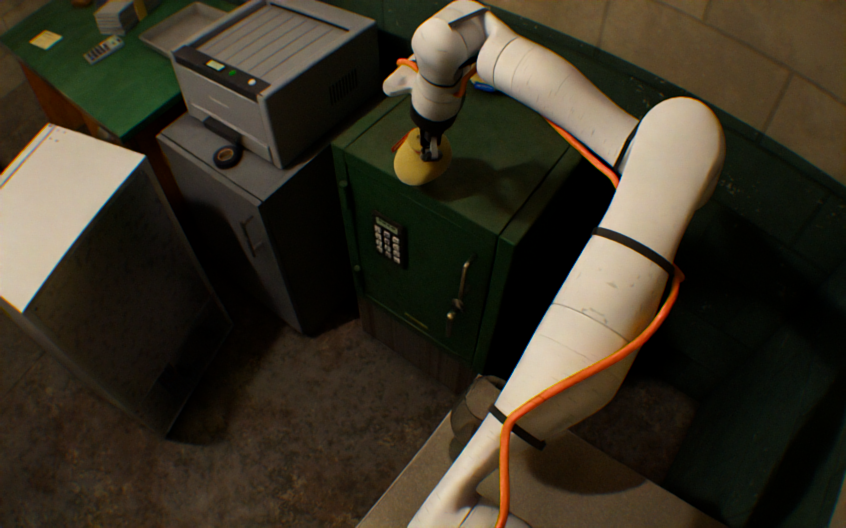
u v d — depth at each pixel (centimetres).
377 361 182.7
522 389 44.1
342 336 188.3
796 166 93.6
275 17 142.7
